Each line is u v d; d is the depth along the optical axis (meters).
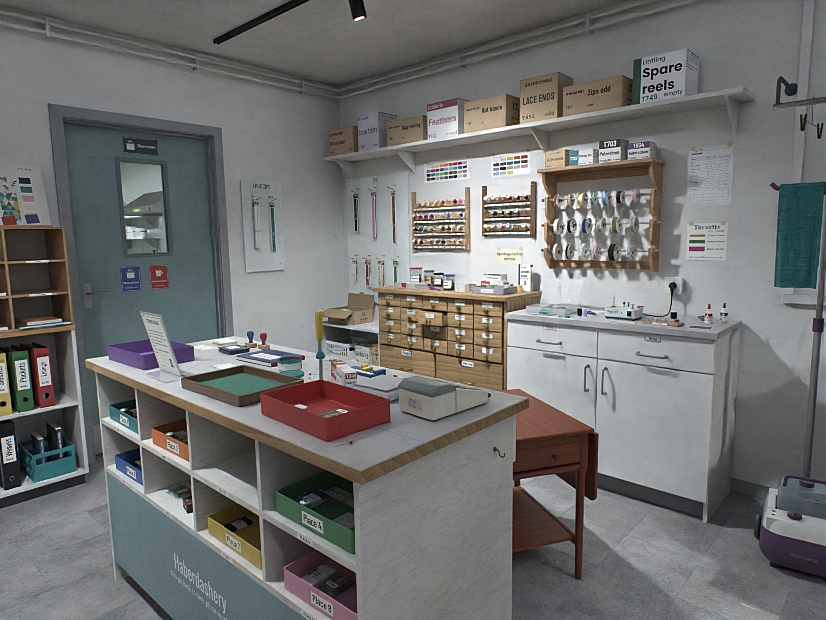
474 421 1.335
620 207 3.119
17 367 2.806
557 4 3.007
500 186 3.632
